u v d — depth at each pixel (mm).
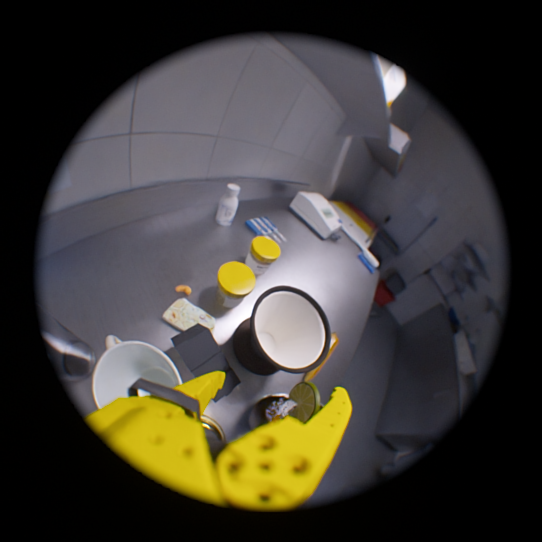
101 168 154
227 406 183
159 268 263
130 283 218
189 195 360
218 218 393
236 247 383
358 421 983
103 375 81
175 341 153
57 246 142
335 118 443
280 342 255
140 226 289
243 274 258
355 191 1587
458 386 549
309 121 401
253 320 167
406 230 1621
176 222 345
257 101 256
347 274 540
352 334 378
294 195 751
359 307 459
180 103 169
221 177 405
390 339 1886
